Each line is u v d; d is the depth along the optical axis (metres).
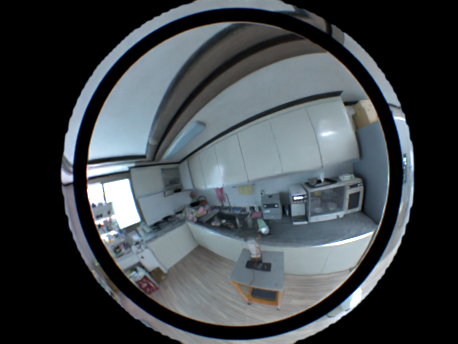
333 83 0.295
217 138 1.232
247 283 0.324
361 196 0.397
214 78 0.353
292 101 0.649
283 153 0.846
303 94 0.534
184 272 0.890
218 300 0.467
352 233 0.296
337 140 0.534
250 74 0.359
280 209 0.950
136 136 0.545
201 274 0.893
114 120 0.228
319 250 0.454
